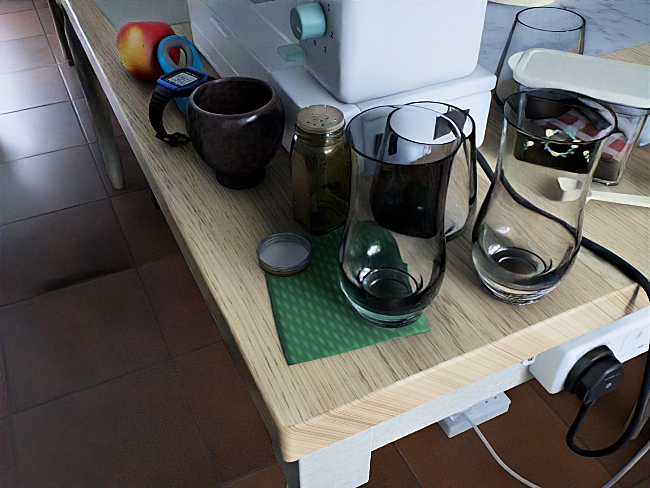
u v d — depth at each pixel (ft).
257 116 1.766
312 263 1.701
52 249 5.499
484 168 1.891
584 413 1.944
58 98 7.588
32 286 5.153
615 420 4.171
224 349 4.642
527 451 4.002
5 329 4.802
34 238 5.613
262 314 1.565
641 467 3.917
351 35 1.628
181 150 2.138
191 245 1.765
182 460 3.967
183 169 2.052
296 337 1.503
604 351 1.807
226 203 1.912
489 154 2.110
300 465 1.546
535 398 4.304
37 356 4.603
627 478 3.863
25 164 6.511
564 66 1.898
